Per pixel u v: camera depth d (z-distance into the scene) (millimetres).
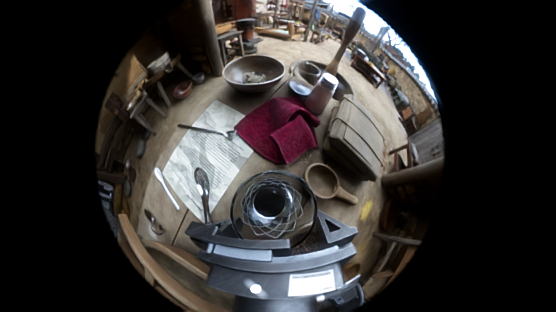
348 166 217
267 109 257
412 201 439
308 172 209
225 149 228
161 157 208
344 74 1380
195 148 223
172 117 894
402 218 503
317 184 216
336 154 210
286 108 207
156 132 831
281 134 192
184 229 168
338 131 185
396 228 586
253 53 1299
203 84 1041
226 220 100
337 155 210
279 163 224
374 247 607
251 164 224
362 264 539
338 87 485
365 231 695
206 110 252
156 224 151
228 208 197
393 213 685
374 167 168
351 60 1698
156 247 67
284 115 201
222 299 88
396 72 1579
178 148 219
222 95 269
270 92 280
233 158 224
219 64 917
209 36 511
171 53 679
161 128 850
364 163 171
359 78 1474
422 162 652
